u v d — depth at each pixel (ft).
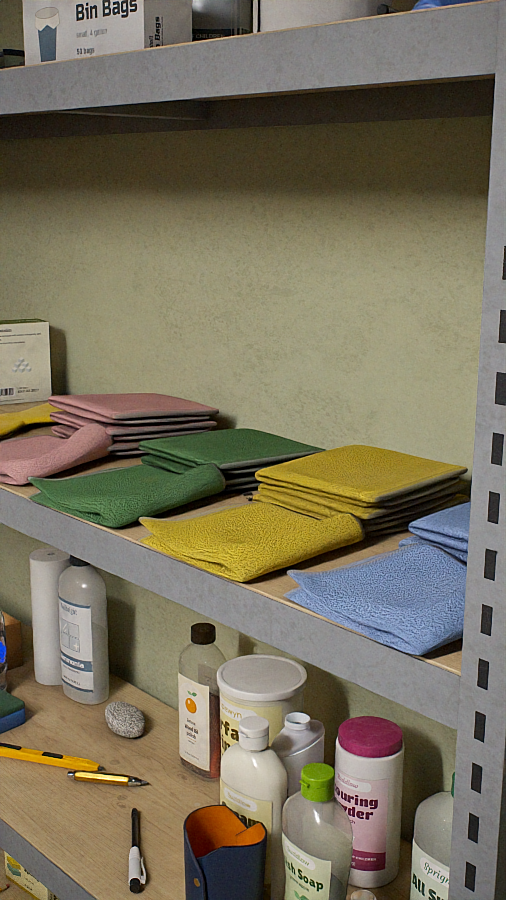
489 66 2.053
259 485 3.504
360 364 3.938
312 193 3.978
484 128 3.388
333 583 2.742
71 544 3.478
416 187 3.621
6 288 5.728
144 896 3.754
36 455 3.863
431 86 3.446
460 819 2.408
